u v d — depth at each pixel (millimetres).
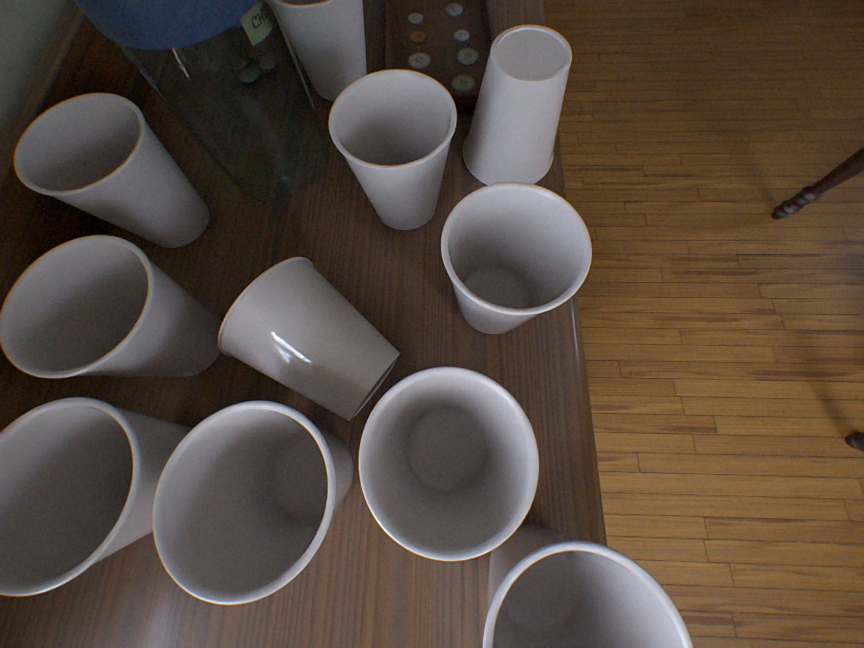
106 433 232
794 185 1377
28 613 246
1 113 306
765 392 1137
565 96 1554
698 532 1021
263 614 241
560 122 1509
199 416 284
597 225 1347
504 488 198
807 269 1265
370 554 251
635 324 1220
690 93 1538
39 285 223
